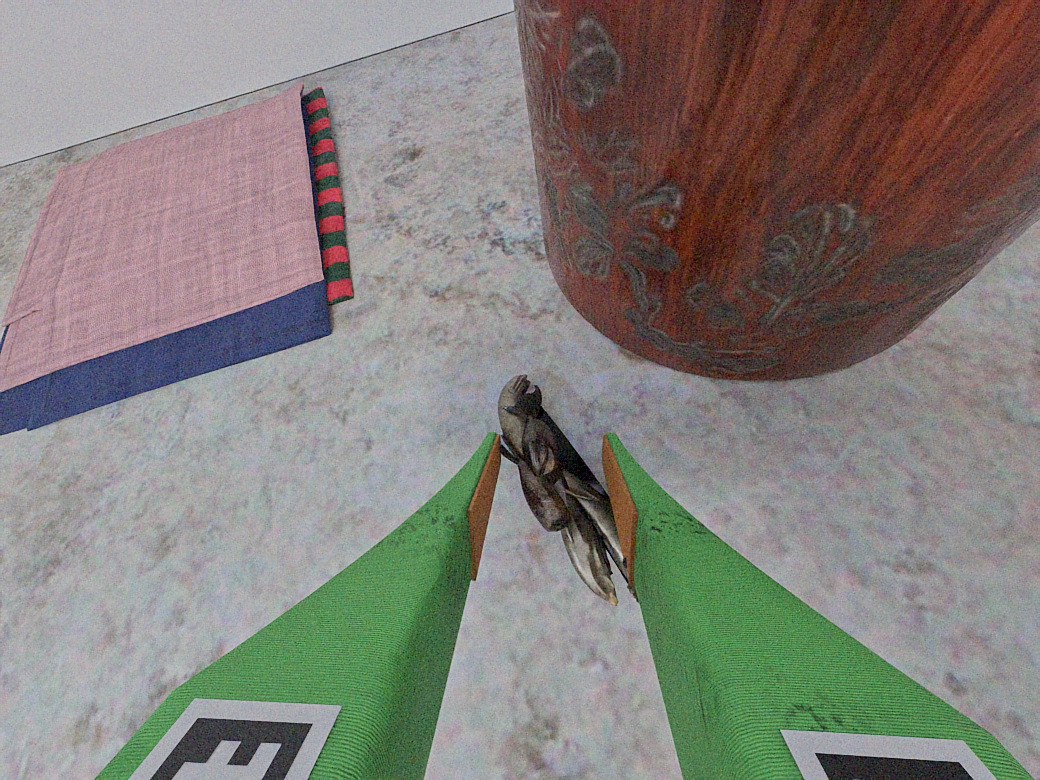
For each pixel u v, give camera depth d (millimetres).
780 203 96
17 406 216
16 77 284
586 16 89
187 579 166
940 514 137
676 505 98
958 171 85
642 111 94
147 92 305
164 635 158
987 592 126
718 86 82
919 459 144
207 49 292
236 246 227
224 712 50
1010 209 97
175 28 280
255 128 271
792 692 51
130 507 183
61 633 164
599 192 122
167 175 264
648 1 78
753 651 57
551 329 189
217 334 213
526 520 155
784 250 107
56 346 221
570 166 126
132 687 152
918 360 158
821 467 148
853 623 128
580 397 173
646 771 121
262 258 223
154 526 178
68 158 317
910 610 127
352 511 167
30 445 206
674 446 159
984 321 161
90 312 225
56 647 162
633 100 94
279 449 184
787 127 82
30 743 149
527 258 208
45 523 186
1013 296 163
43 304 232
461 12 303
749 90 80
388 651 59
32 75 285
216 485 181
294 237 223
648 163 103
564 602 142
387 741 51
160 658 155
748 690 52
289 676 55
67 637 163
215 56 296
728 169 94
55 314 229
